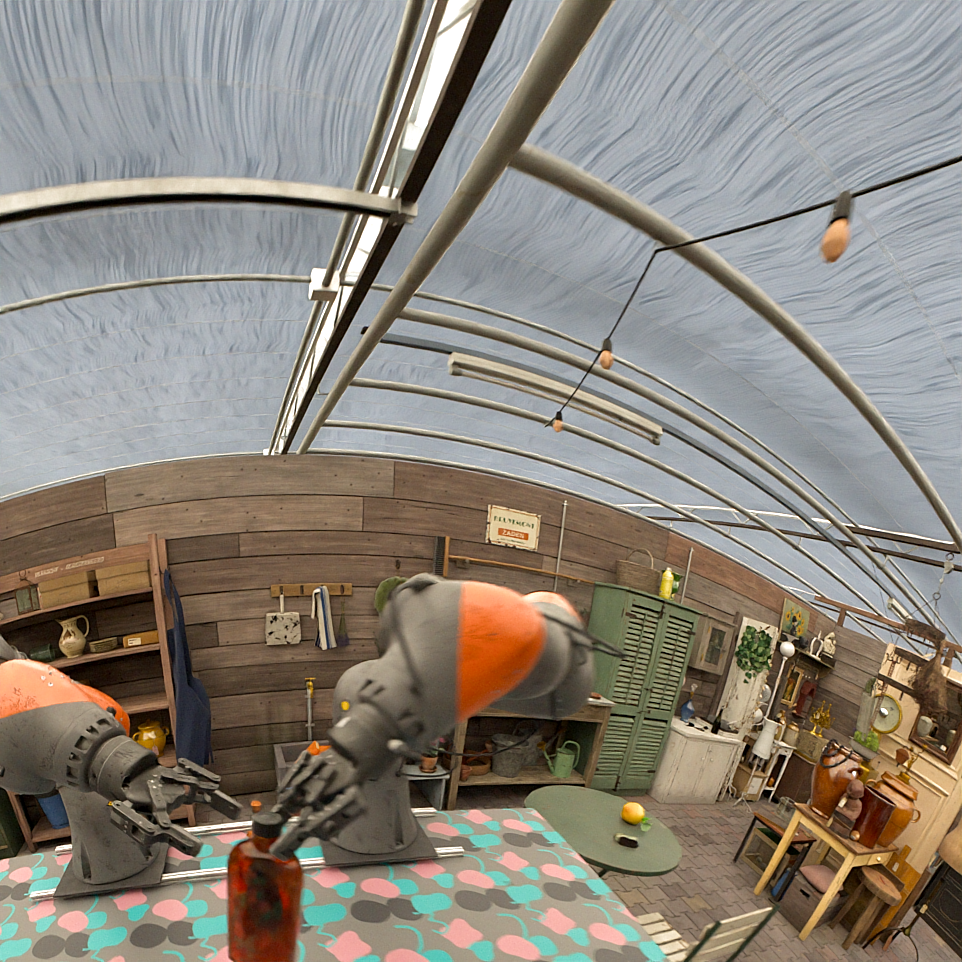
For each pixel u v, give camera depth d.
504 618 0.369
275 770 3.202
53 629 2.269
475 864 1.160
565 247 0.426
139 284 0.590
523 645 0.381
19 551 1.868
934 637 1.090
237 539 2.206
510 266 0.560
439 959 0.907
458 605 0.371
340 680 0.928
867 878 1.922
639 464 2.181
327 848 1.155
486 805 3.339
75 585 1.904
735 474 1.653
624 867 1.472
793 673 3.338
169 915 0.998
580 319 0.753
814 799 2.065
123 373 1.229
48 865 1.155
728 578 2.643
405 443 2.842
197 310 0.835
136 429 2.055
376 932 0.964
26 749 0.435
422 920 0.994
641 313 0.610
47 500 1.718
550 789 1.927
